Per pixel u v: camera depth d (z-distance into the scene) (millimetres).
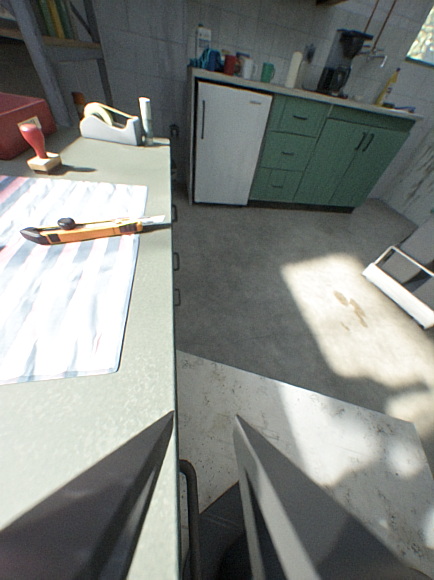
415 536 250
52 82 638
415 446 317
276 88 1380
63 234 251
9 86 898
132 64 1576
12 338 173
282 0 1451
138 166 465
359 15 1563
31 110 449
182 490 248
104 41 1471
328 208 2294
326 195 2098
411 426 336
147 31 1468
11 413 141
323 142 1705
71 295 210
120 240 279
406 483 284
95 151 488
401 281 1371
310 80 1806
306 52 1639
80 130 577
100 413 148
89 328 189
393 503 268
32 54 590
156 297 226
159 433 68
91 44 977
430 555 242
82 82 1606
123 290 224
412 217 2504
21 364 161
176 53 1569
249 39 1566
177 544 114
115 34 1455
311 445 298
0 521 110
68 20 807
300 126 1589
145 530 115
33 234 242
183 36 1512
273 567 50
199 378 337
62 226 248
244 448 71
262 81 1421
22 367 160
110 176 410
